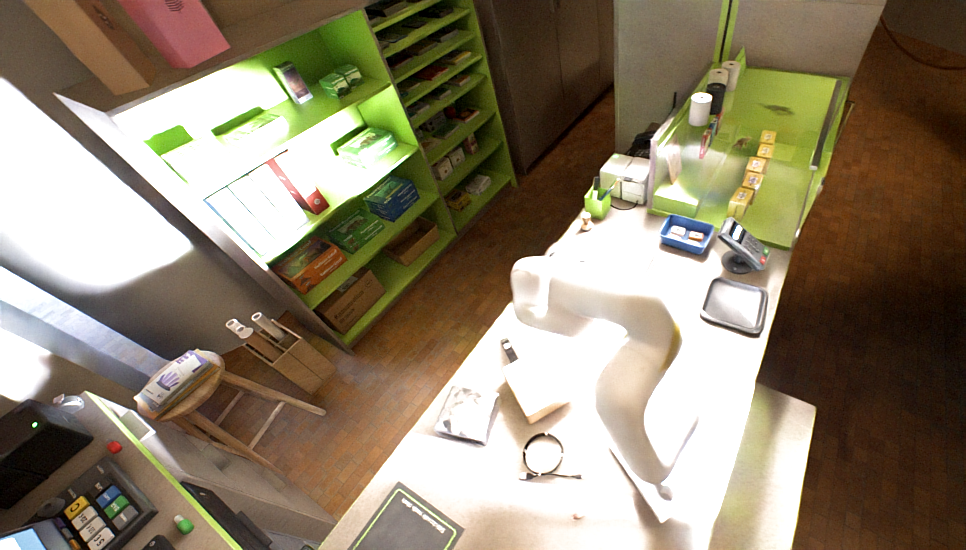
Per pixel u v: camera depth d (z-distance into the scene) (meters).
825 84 1.429
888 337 2.087
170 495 0.969
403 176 2.563
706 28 1.526
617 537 0.832
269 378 2.267
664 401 0.726
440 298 2.538
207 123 1.721
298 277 1.992
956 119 3.286
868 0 1.248
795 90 1.488
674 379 1.045
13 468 0.963
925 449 1.732
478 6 2.435
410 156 2.359
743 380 1.027
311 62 1.995
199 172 1.526
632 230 1.423
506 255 2.734
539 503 0.886
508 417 1.019
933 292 2.239
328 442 1.993
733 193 1.473
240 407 2.164
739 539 1.009
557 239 2.791
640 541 0.824
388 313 2.496
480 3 2.414
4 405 1.516
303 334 2.450
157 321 2.108
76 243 1.729
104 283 1.878
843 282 2.338
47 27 1.516
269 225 1.743
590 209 1.459
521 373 1.038
